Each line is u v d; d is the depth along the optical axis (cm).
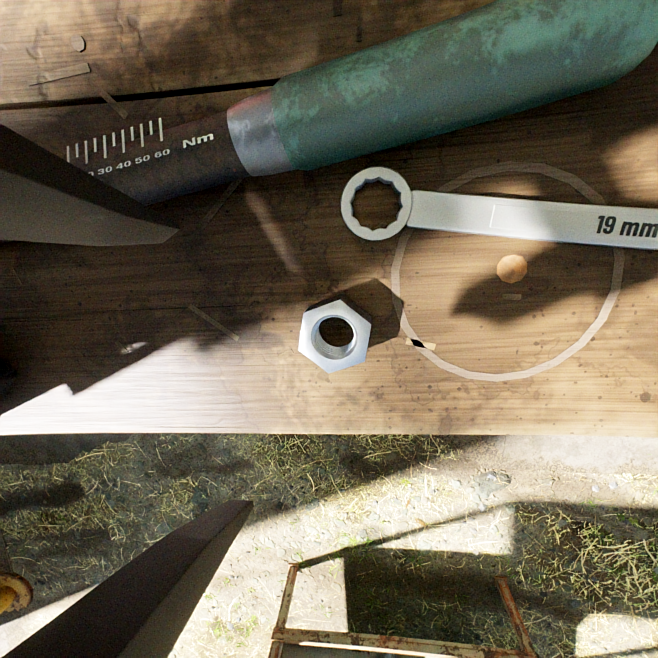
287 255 15.3
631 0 9.5
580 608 119.8
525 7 9.9
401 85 10.5
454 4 12.6
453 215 13.7
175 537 7.9
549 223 13.4
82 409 18.4
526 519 114.3
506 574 120.1
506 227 13.6
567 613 120.8
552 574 118.0
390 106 10.9
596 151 13.2
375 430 16.9
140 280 16.4
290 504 123.1
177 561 7.0
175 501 128.2
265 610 135.8
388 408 16.5
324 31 13.2
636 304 14.3
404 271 15.0
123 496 130.2
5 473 132.8
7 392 18.5
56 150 15.3
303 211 14.8
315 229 14.9
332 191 14.5
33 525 137.7
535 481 110.7
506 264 14.4
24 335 17.7
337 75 10.8
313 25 13.2
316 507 122.2
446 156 13.7
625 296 14.2
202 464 122.4
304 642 104.7
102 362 17.6
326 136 11.4
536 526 114.5
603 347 14.8
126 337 17.1
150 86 14.3
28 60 14.6
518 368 15.4
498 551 118.3
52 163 6.6
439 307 15.2
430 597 125.9
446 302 15.1
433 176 13.9
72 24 14.1
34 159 6.4
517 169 13.5
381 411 16.6
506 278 14.5
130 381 17.7
